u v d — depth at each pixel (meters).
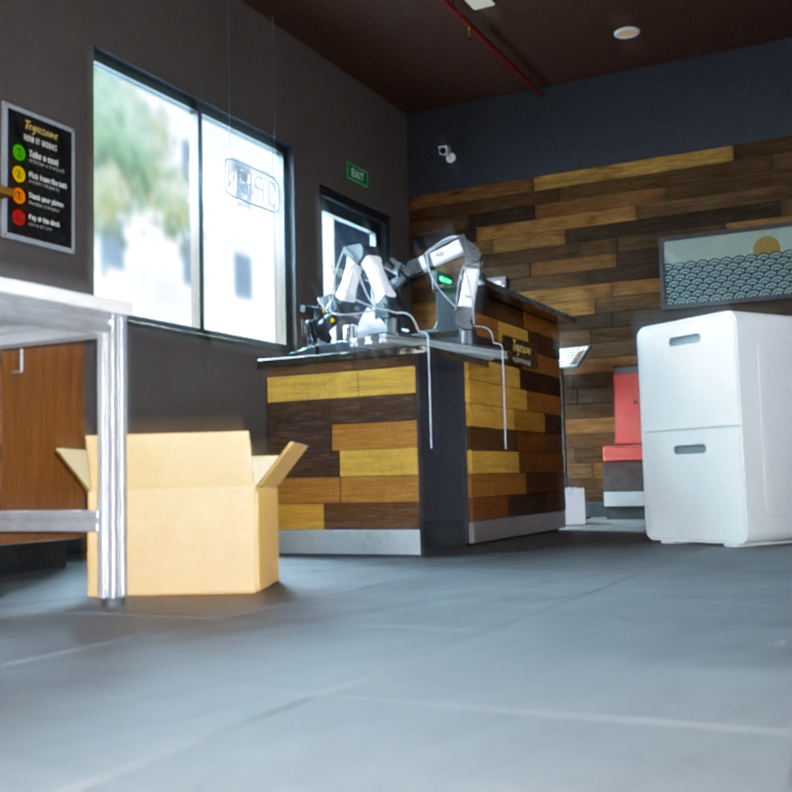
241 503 2.674
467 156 7.532
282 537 3.976
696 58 6.835
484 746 1.084
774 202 6.565
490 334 4.581
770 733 1.108
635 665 1.521
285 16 6.102
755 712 1.206
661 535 4.157
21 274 4.304
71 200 4.562
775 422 3.907
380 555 3.789
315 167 6.518
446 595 2.497
